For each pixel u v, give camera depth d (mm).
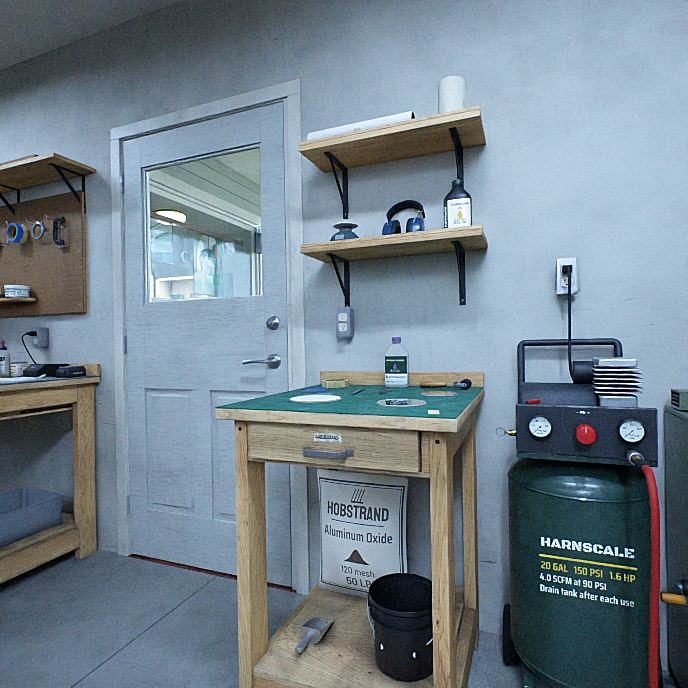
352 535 1466
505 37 1532
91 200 2272
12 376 2296
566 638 1075
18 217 2447
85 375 2208
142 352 2152
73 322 2327
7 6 2065
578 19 1449
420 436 1040
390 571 1438
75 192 2247
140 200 2150
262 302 1900
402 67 1667
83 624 1653
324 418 1052
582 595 1055
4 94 2521
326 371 1759
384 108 1694
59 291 2330
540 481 1124
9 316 2481
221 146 1973
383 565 1440
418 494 1655
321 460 1085
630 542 1043
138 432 2165
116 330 2195
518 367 1466
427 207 1635
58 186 2362
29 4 2056
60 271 2326
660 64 1367
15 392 1895
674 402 1276
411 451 1002
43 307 2377
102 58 2237
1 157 2535
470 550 1474
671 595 1129
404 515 1453
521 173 1516
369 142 1522
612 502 1039
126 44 2177
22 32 2237
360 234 1733
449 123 1399
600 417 1051
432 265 1630
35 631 1617
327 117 1782
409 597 1296
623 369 1165
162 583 1928
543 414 1096
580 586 1058
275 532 1884
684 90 1344
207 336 2009
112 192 2199
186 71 2042
